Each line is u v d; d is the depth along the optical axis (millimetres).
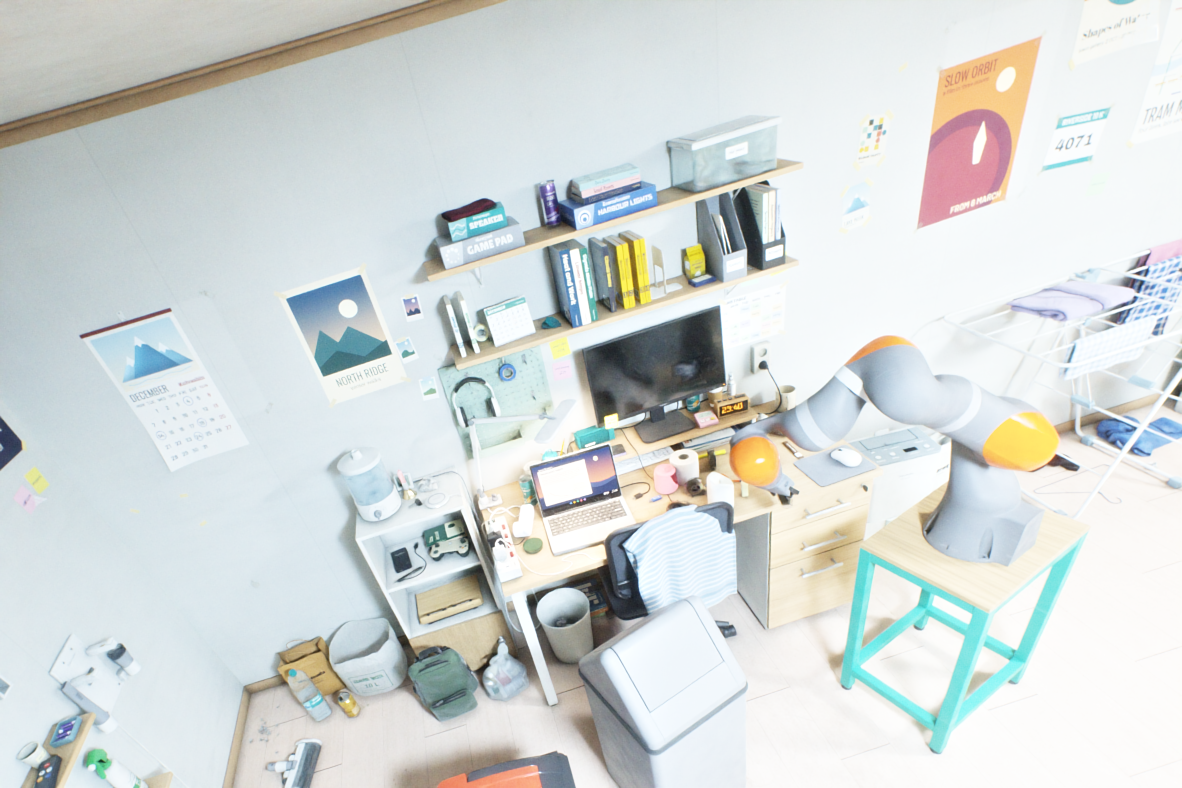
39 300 1878
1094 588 2385
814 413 1508
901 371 1351
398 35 1688
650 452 2494
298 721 2800
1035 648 2055
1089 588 2390
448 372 2258
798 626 2569
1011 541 1647
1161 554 2434
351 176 1855
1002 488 1627
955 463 1677
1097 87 2155
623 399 2317
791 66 1923
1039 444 1460
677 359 2283
